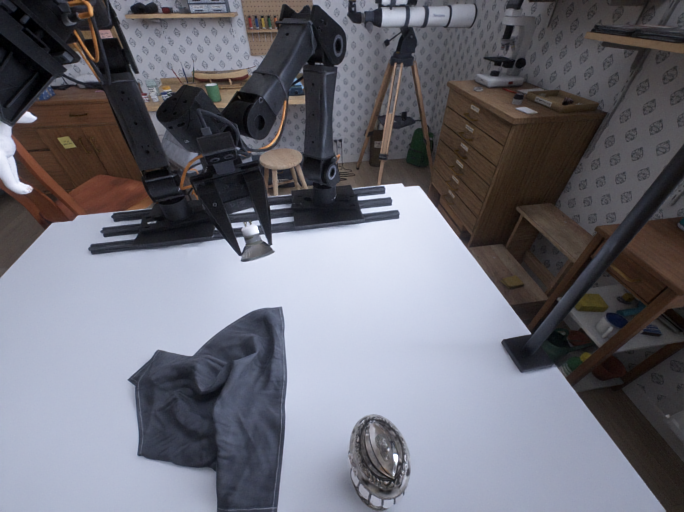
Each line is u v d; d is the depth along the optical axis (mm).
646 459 1075
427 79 2554
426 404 456
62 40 331
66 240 761
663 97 1018
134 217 823
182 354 521
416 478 387
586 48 1264
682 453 1069
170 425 425
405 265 688
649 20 1034
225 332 550
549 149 1276
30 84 330
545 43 1465
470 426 433
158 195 681
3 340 543
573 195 1401
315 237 767
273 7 2062
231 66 2270
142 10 1911
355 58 2364
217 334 549
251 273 670
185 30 2086
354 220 782
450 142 1697
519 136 1211
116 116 652
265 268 682
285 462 401
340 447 414
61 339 544
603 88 1212
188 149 433
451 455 406
